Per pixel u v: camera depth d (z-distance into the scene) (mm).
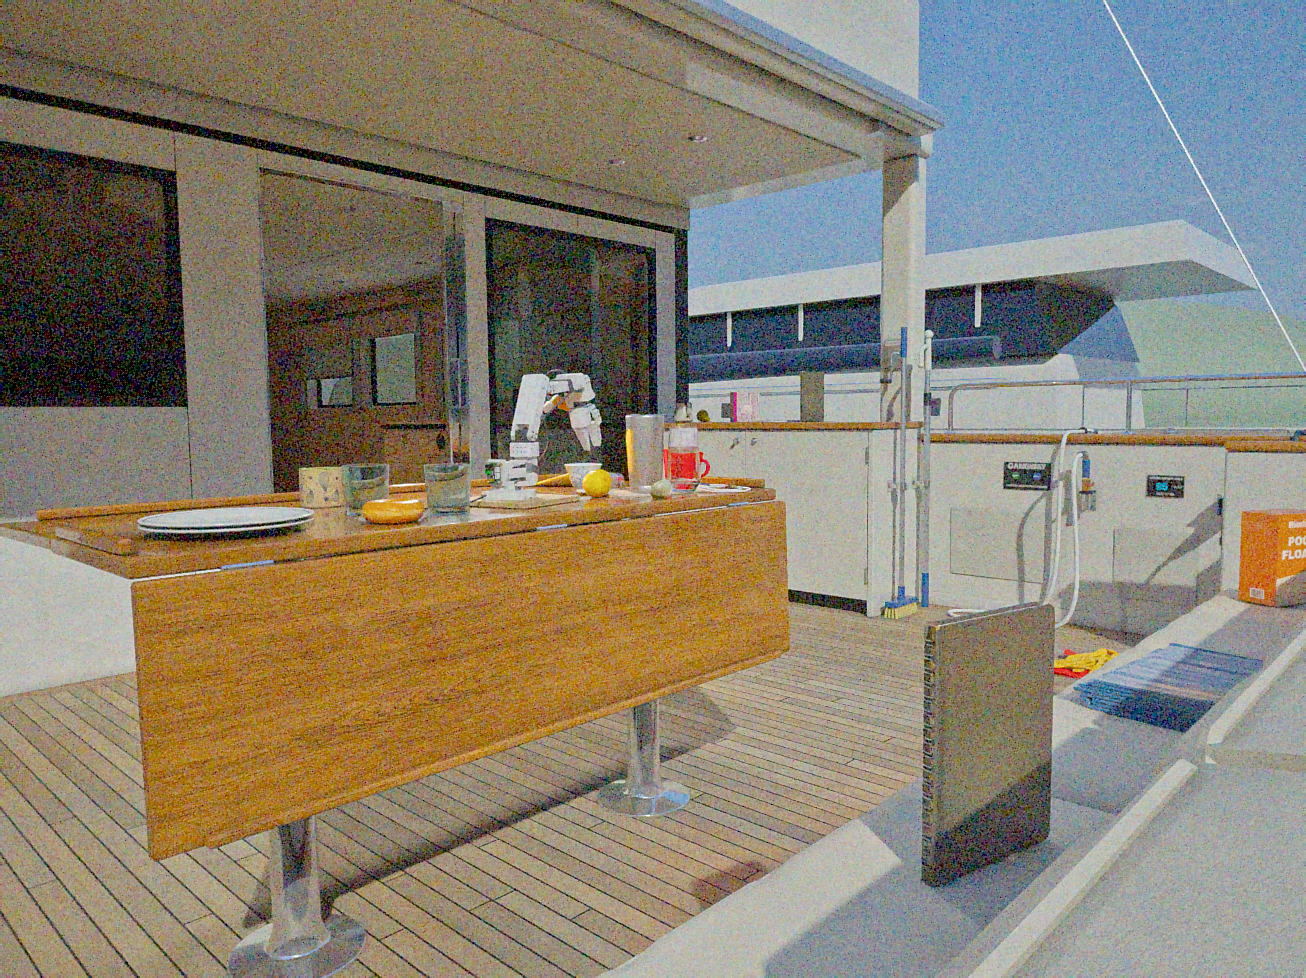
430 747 1451
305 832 1497
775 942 736
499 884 1750
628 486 2277
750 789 2182
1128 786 1032
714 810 2068
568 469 2047
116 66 3063
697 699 2881
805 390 4332
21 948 1554
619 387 5601
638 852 1872
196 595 1191
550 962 1497
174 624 1172
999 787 858
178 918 1643
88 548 1271
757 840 1920
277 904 1496
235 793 1230
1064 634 3671
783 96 3476
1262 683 323
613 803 2089
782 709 2773
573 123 3709
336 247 5423
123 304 7925
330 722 1328
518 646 1577
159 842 1162
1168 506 3569
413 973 1472
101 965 1503
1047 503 3888
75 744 2539
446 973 1471
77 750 2492
